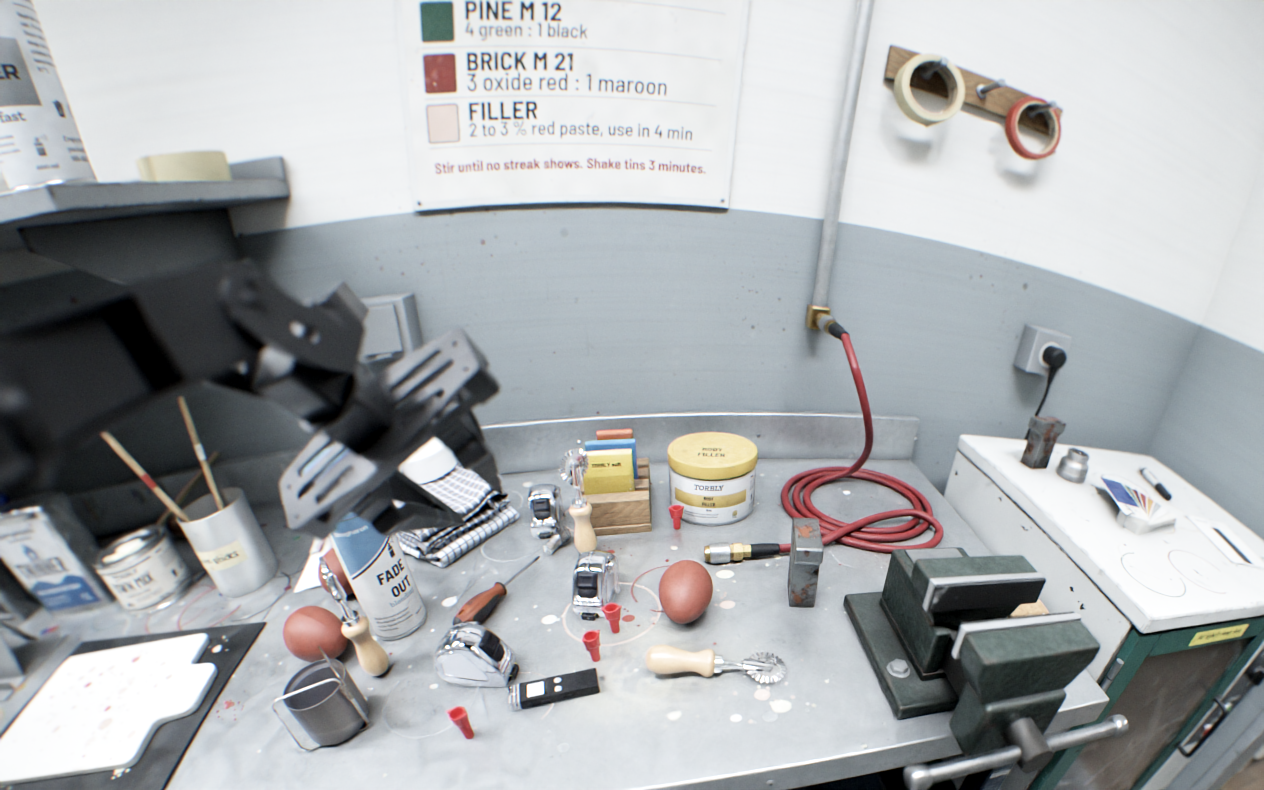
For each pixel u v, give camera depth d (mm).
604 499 631
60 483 387
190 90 243
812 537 567
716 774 436
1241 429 964
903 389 920
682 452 672
